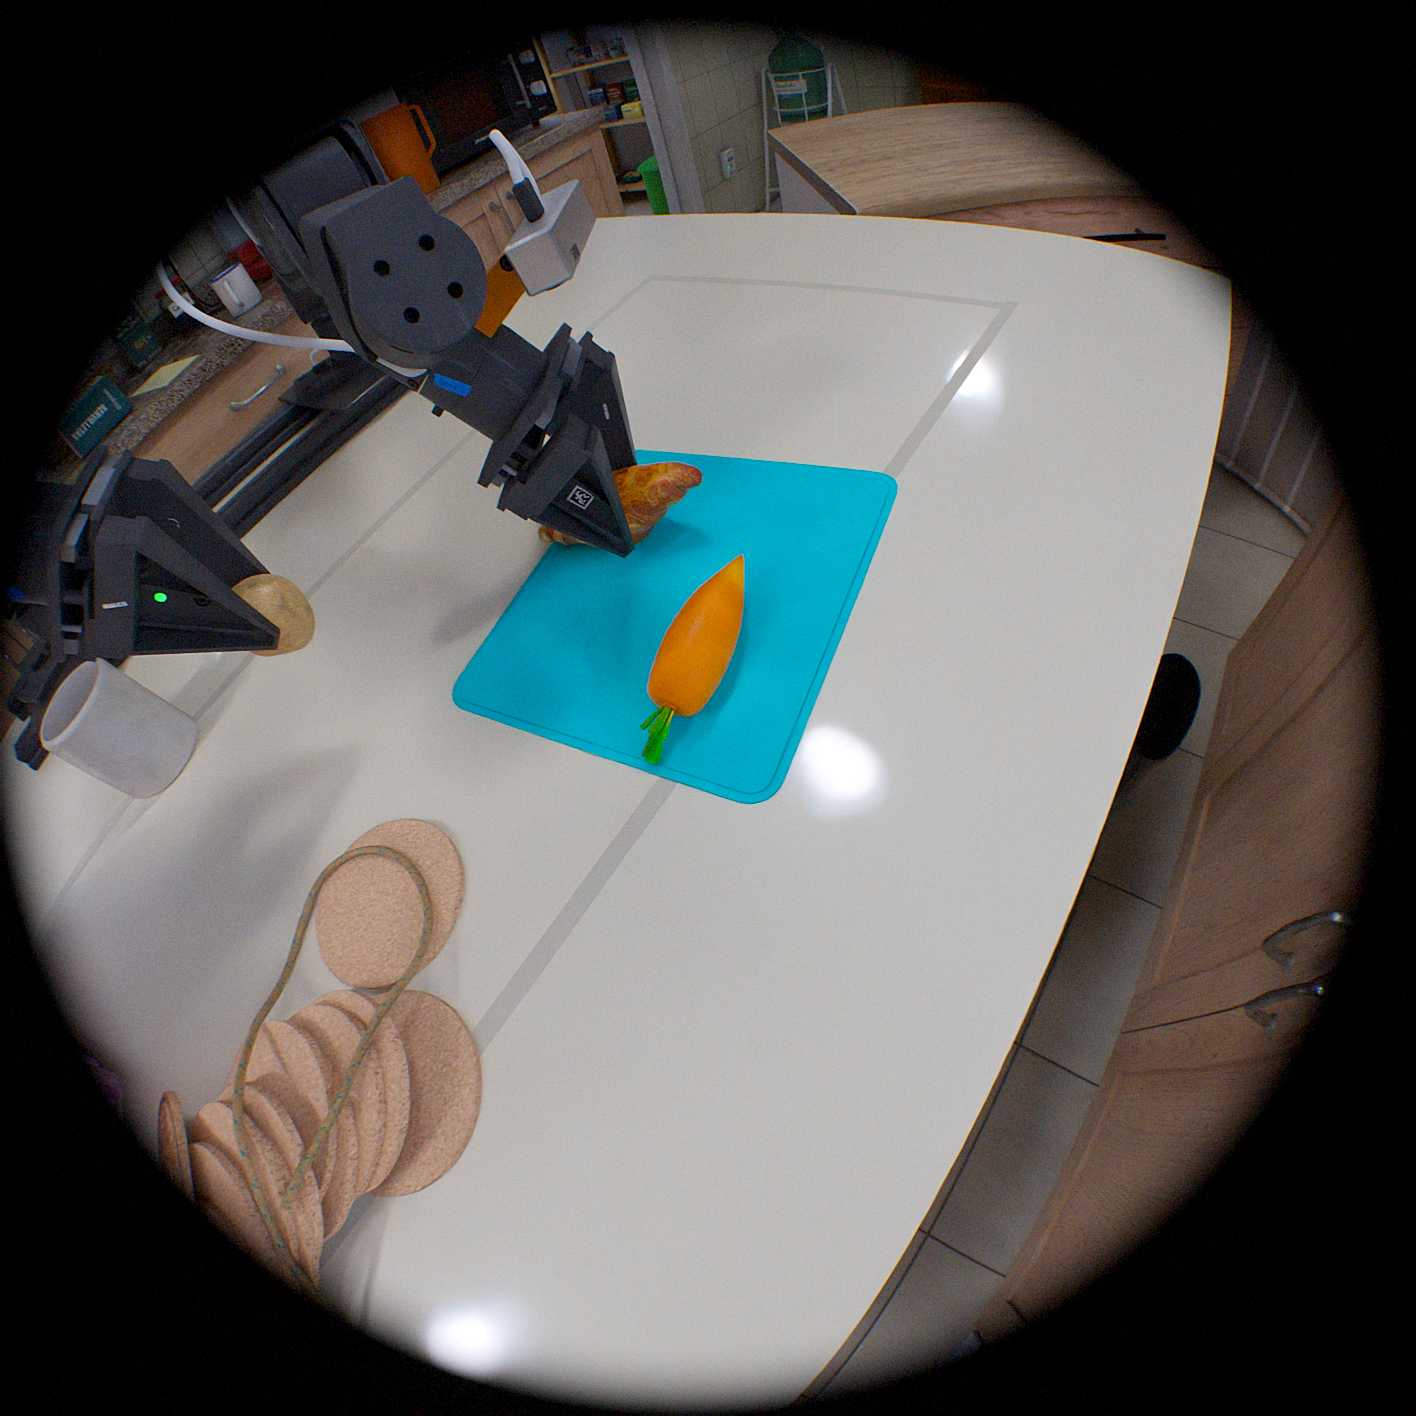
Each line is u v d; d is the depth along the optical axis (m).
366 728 0.421
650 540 0.449
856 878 0.292
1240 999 0.534
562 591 0.443
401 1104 0.256
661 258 0.737
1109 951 0.969
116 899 0.397
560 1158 0.257
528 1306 0.225
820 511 0.424
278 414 0.705
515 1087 0.277
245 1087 0.261
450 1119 0.270
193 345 1.129
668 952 0.295
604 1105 0.265
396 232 0.230
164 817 0.427
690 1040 0.272
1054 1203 0.709
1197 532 1.349
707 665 0.337
